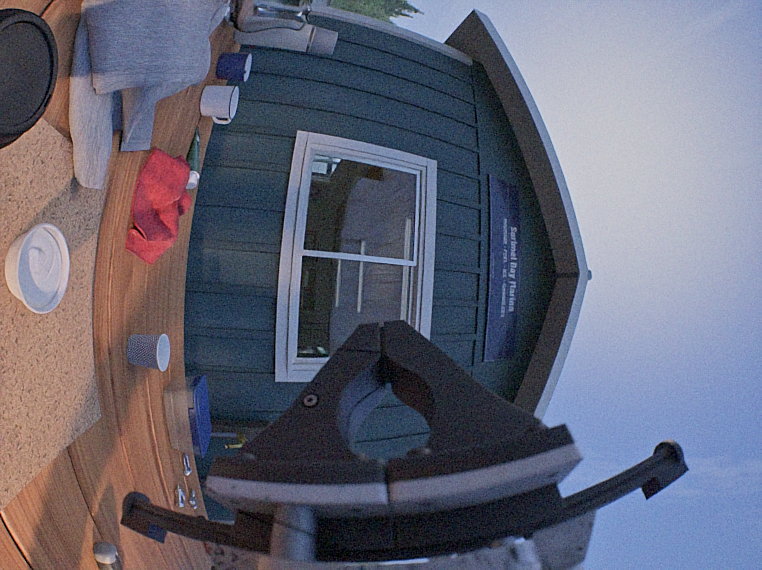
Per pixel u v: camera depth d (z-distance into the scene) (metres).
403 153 1.875
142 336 0.361
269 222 1.597
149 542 0.255
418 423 1.939
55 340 0.165
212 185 1.467
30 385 0.118
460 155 2.092
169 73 0.212
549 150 1.997
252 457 0.060
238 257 1.532
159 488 0.367
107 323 0.285
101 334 0.264
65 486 0.128
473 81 2.168
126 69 0.160
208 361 1.457
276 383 1.600
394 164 1.886
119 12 0.107
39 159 0.116
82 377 0.208
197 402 0.506
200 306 1.449
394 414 1.872
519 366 2.277
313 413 0.078
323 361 1.737
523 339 2.290
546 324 2.360
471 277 2.102
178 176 0.416
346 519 0.053
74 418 0.178
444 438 0.066
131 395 0.337
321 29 0.635
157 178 0.369
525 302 2.297
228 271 1.511
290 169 1.619
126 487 0.254
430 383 0.084
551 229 2.377
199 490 0.621
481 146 2.153
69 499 0.126
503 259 2.175
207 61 0.275
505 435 0.063
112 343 0.293
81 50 0.107
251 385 1.545
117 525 0.193
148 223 0.374
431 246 1.941
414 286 1.963
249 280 1.556
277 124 1.599
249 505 0.050
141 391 0.377
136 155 0.308
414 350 0.099
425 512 0.052
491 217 2.137
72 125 0.142
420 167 1.937
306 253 1.679
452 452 0.054
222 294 1.498
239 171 1.525
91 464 0.189
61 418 0.155
